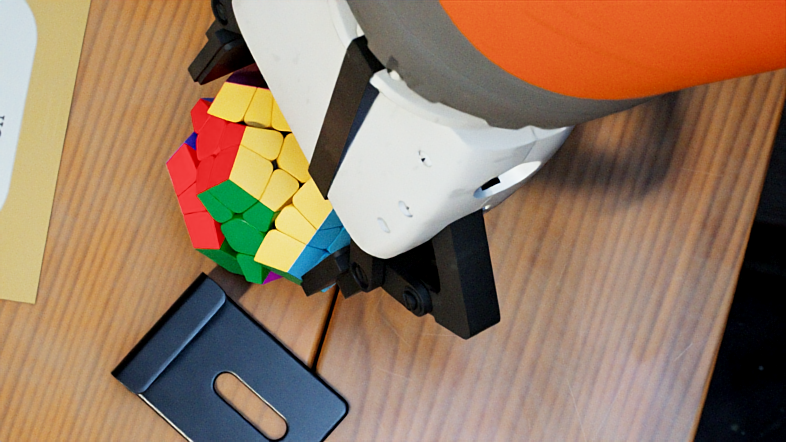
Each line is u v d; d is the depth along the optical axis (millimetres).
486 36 384
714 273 679
